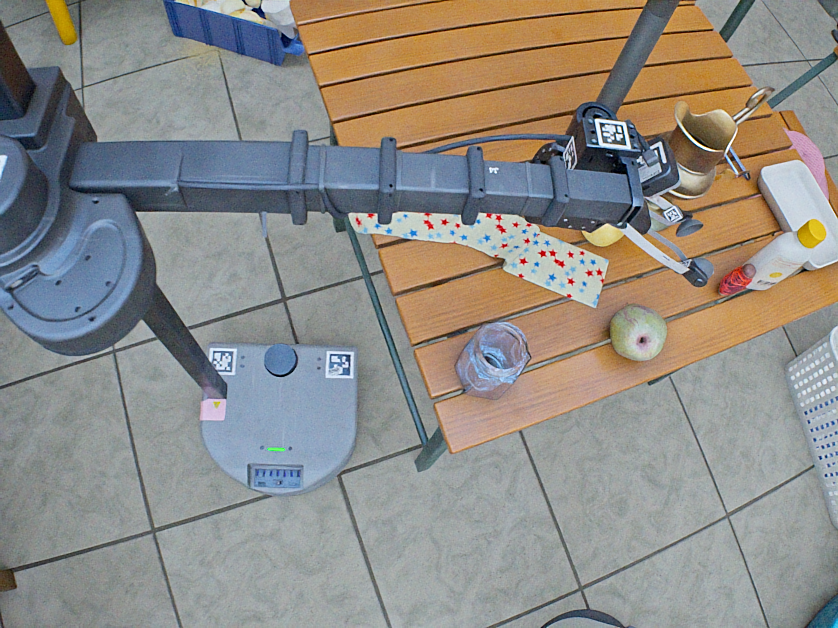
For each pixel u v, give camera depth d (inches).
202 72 69.97
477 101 36.39
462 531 55.41
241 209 19.68
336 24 37.46
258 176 18.52
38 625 47.38
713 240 35.01
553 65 38.30
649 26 27.98
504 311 31.74
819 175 47.70
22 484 51.57
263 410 50.81
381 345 60.63
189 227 62.64
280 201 19.32
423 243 32.55
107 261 17.16
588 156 20.70
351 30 37.39
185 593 50.54
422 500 56.00
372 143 34.41
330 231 64.35
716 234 35.20
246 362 52.04
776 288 34.46
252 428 50.18
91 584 49.50
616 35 40.27
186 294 60.12
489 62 37.69
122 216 17.60
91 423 54.52
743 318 33.41
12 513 50.49
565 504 57.29
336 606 51.81
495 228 33.28
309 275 62.39
